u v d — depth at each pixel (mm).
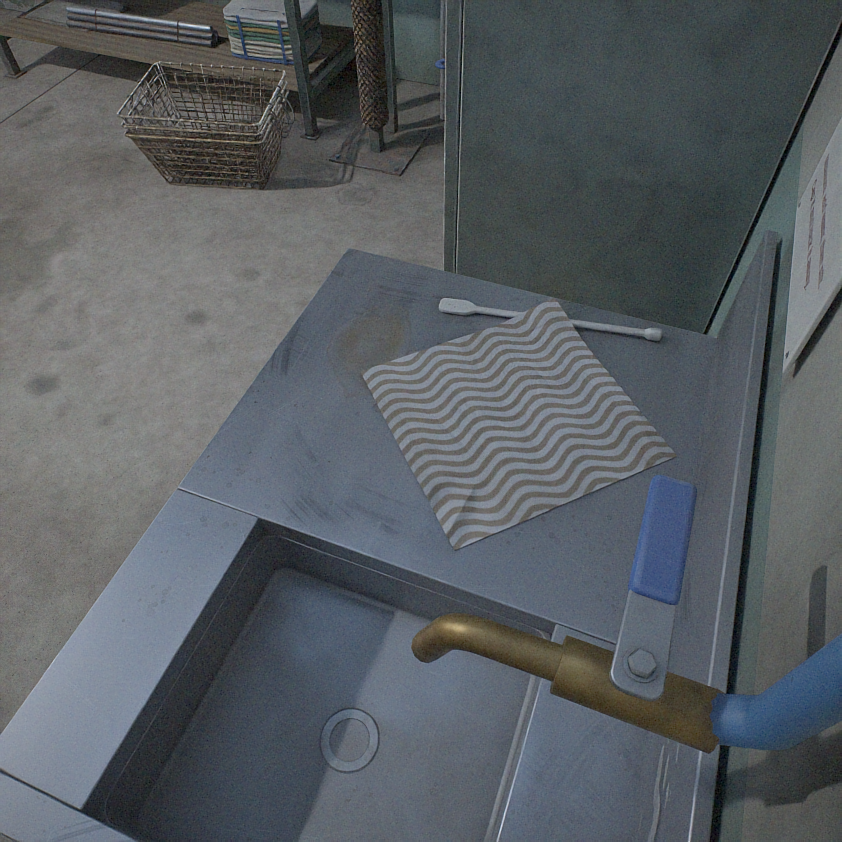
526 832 516
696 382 789
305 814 620
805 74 746
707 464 644
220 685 691
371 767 643
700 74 784
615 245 998
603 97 844
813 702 226
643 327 845
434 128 2764
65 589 1554
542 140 916
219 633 675
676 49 774
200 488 707
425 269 917
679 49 773
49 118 2844
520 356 815
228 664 704
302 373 804
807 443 432
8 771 545
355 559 677
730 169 854
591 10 775
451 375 796
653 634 283
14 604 1533
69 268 2249
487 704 677
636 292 1048
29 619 1512
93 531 1645
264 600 746
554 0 782
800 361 503
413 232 2347
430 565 651
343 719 669
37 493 1713
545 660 301
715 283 985
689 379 792
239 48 2686
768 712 253
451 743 656
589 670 293
